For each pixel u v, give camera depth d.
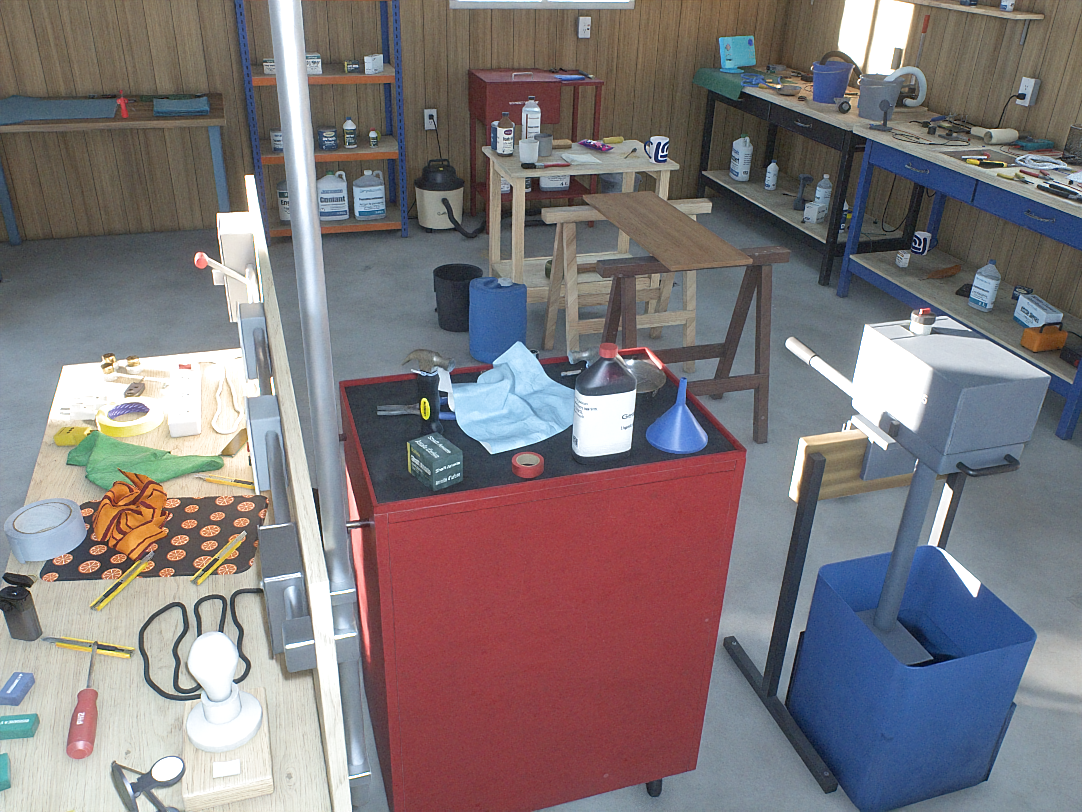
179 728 1.173
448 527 1.556
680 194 6.576
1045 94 4.306
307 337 0.751
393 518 1.513
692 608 1.836
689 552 1.760
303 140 0.675
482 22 5.614
